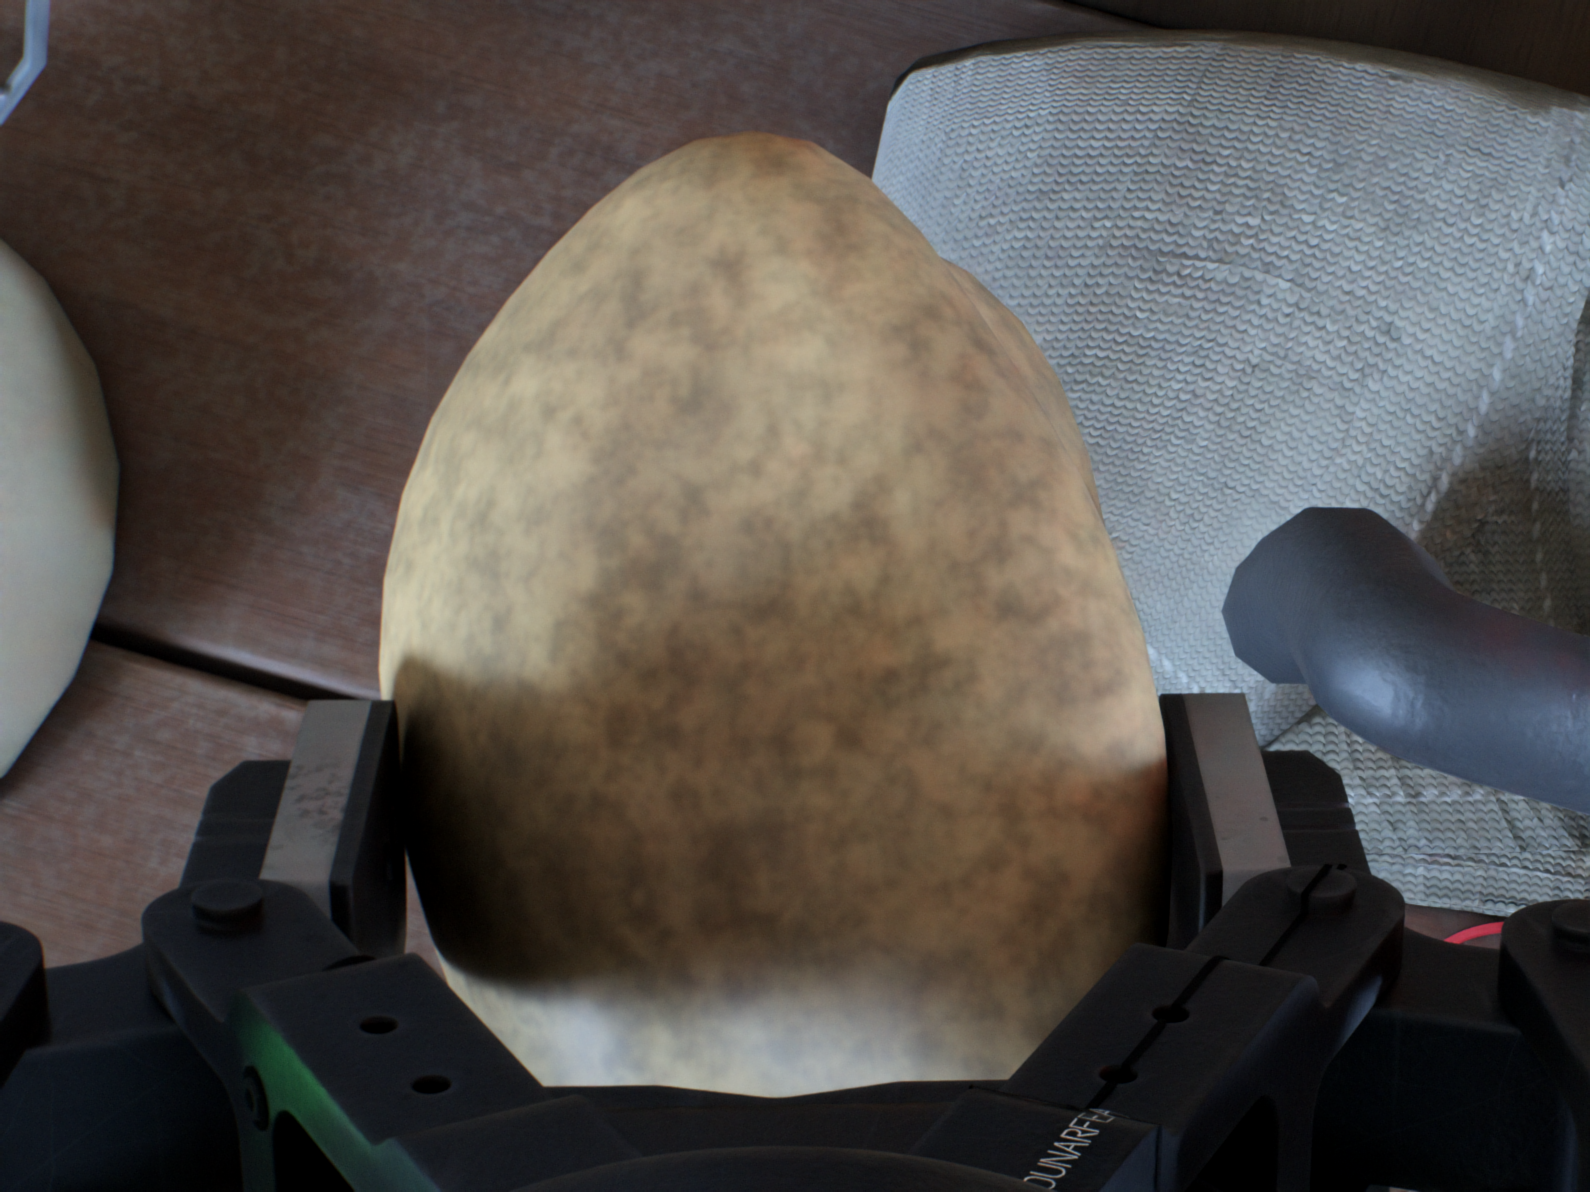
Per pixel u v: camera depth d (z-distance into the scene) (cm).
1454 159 56.4
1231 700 32.5
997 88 57.9
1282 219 55.4
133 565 56.1
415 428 57.6
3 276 55.9
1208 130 56.2
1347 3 61.1
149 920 27.8
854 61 61.3
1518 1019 28.2
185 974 27.1
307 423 57.4
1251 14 61.9
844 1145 25.5
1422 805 56.7
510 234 59.2
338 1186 26.3
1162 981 26.5
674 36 61.0
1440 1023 28.4
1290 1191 27.2
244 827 30.5
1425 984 28.9
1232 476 53.7
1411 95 56.8
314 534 56.7
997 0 62.1
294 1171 26.0
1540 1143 28.6
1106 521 52.7
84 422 55.7
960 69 58.6
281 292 58.2
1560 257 56.3
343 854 29.2
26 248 58.0
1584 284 56.4
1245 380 54.2
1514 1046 28.3
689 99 60.6
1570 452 59.8
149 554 56.2
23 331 55.3
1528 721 11.5
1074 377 53.9
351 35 60.3
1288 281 55.0
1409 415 55.1
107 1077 27.4
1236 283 54.8
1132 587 52.7
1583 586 58.8
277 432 57.3
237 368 57.6
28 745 54.7
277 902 28.2
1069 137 56.6
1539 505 58.5
